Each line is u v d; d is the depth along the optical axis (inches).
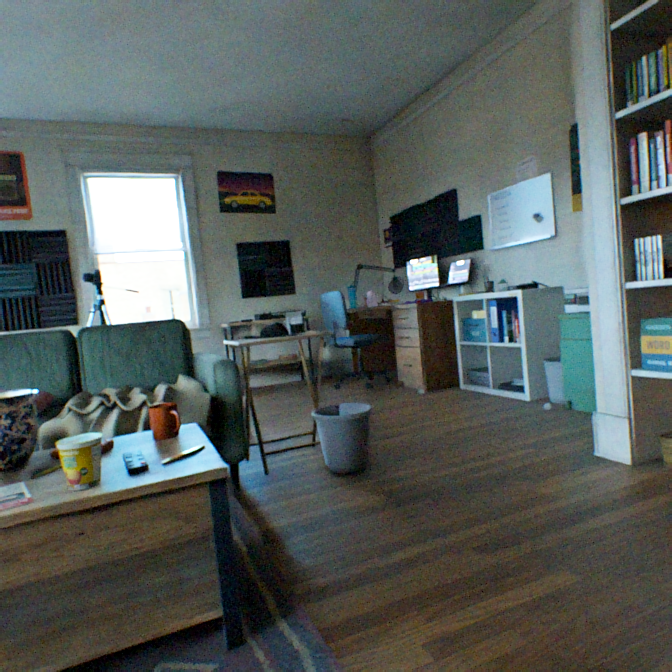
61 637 44.16
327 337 225.88
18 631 45.77
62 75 151.61
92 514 41.54
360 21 138.11
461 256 180.68
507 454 93.21
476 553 58.92
